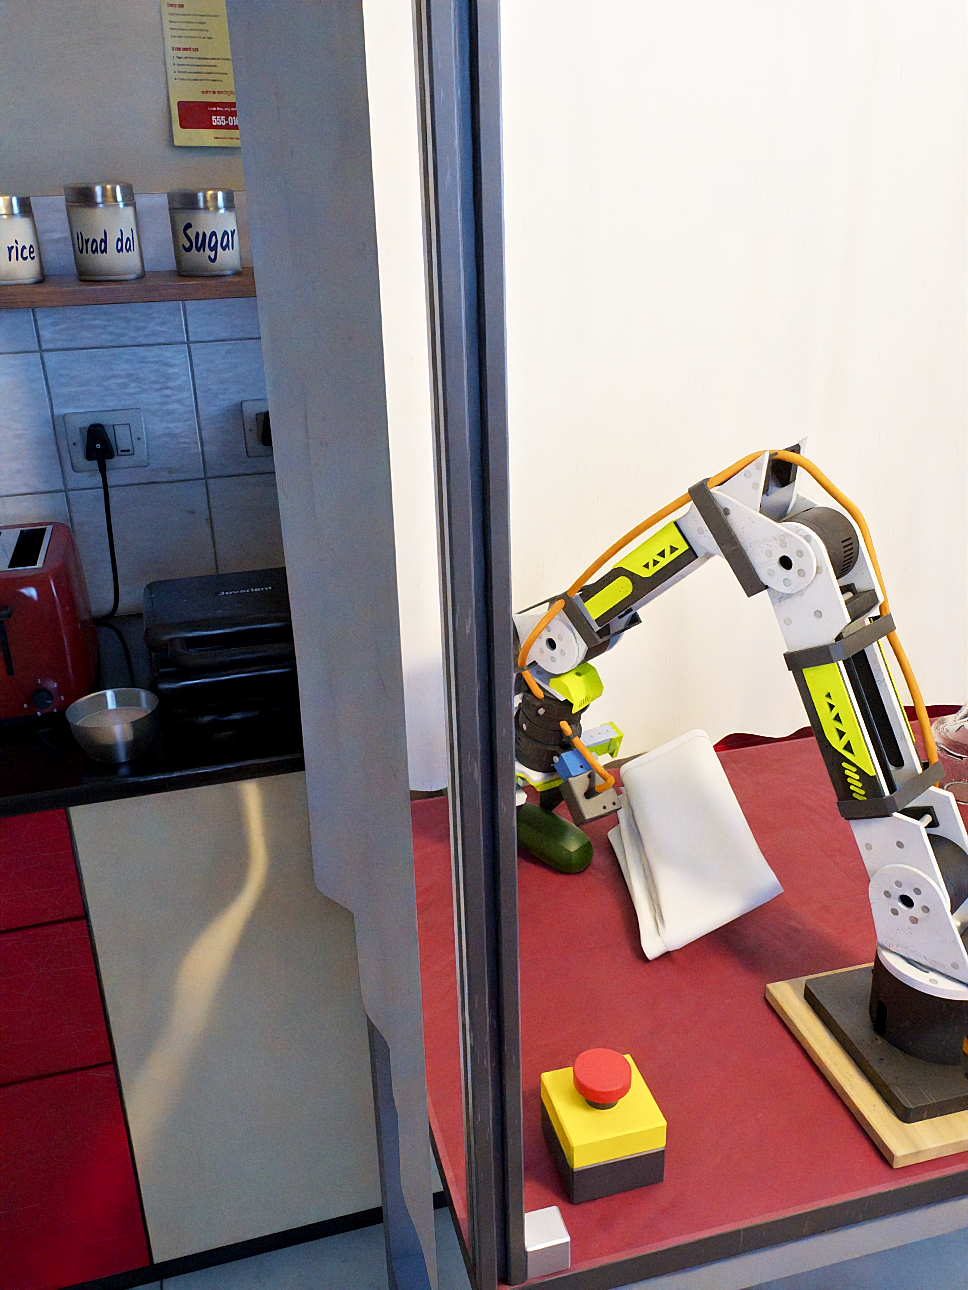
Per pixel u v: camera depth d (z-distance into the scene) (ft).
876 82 3.729
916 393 4.185
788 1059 2.955
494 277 1.612
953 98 3.804
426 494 3.821
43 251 5.151
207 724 4.658
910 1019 2.792
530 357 3.747
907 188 3.880
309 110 2.090
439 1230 5.739
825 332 3.962
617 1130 2.528
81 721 4.464
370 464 1.927
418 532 3.870
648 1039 3.032
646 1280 2.539
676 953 3.352
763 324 3.977
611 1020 3.101
